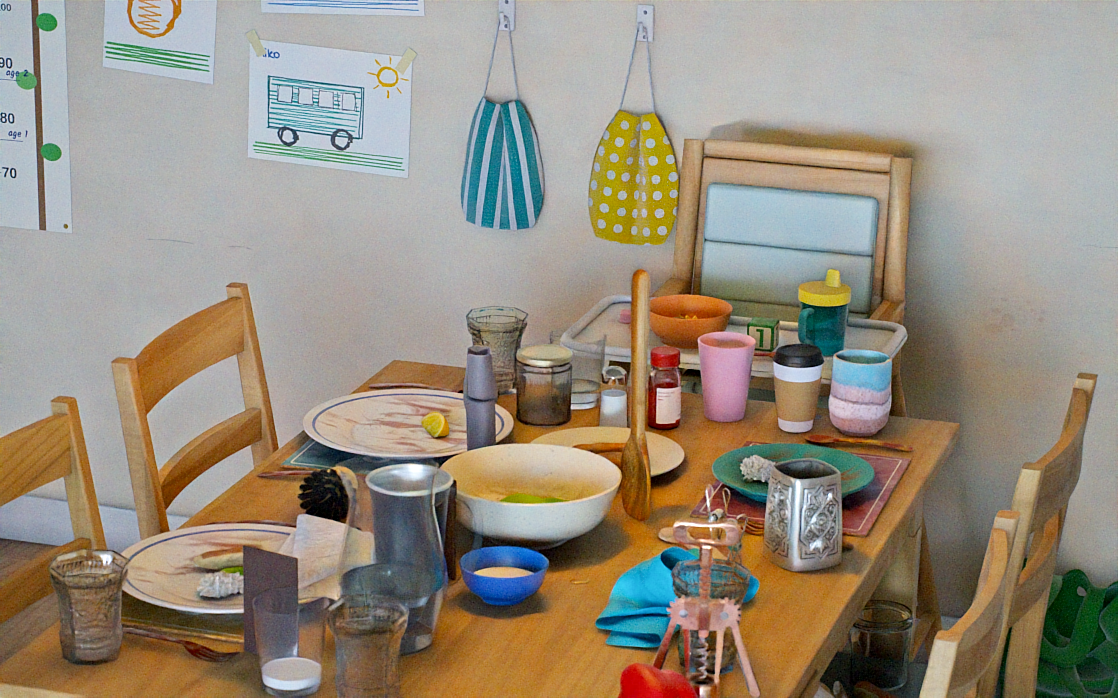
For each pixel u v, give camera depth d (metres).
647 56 4.984
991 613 3.109
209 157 5.314
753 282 4.749
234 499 3.691
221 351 4.082
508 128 5.079
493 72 5.106
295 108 5.236
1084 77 4.801
